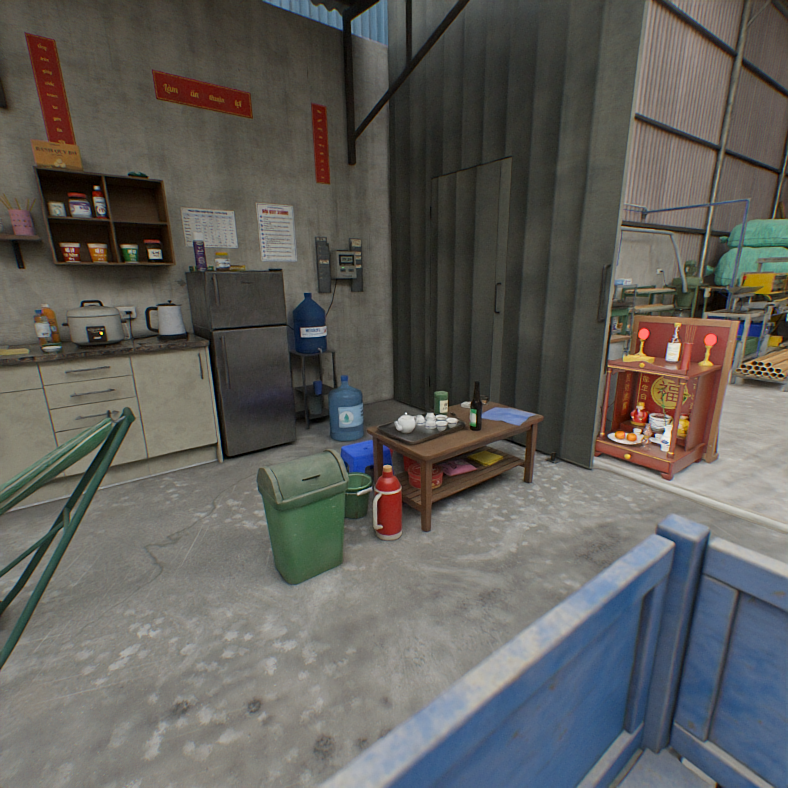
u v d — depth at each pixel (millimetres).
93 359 2413
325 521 1774
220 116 3024
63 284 2708
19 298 2602
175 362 2661
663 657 524
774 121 8857
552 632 365
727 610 480
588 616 385
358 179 3732
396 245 3904
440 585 1758
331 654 1447
